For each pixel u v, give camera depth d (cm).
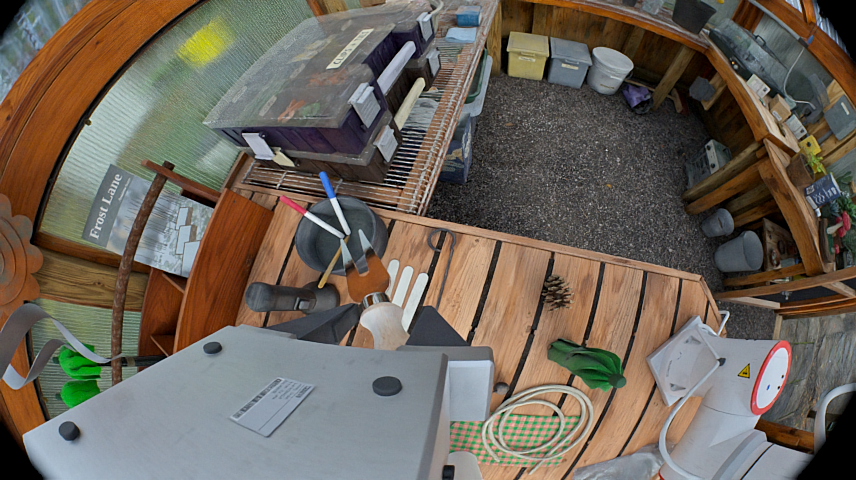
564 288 39.0
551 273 40.3
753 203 71.9
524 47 131.1
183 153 47.5
